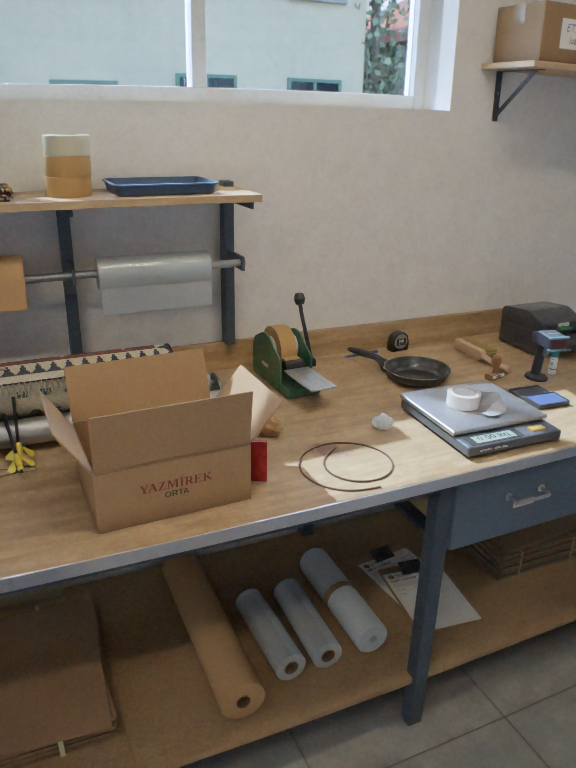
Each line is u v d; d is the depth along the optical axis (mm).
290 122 1922
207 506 1351
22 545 1222
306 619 1894
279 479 1471
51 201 1503
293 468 1518
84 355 1607
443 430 1647
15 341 1823
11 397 1505
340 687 1771
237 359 2105
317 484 1449
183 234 1912
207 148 1852
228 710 1637
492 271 2434
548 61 1924
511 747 1797
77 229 1786
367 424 1742
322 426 1726
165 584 2151
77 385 1416
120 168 1775
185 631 1955
